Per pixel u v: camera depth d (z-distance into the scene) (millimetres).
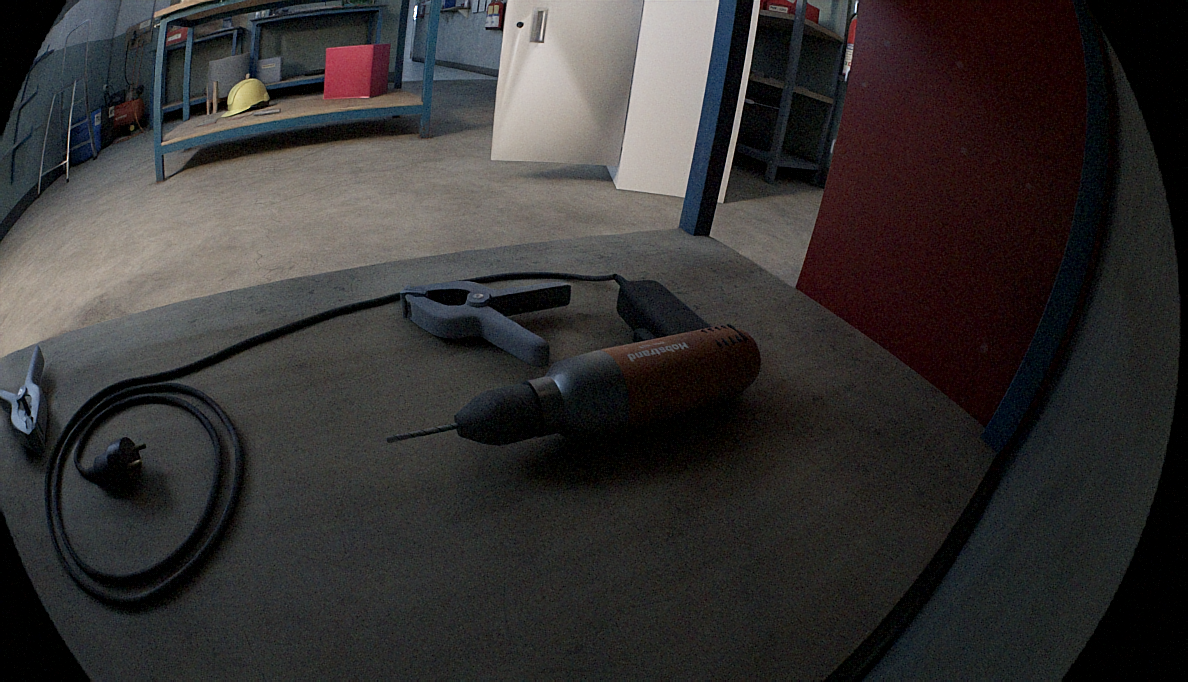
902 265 594
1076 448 129
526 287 529
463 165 1788
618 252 725
